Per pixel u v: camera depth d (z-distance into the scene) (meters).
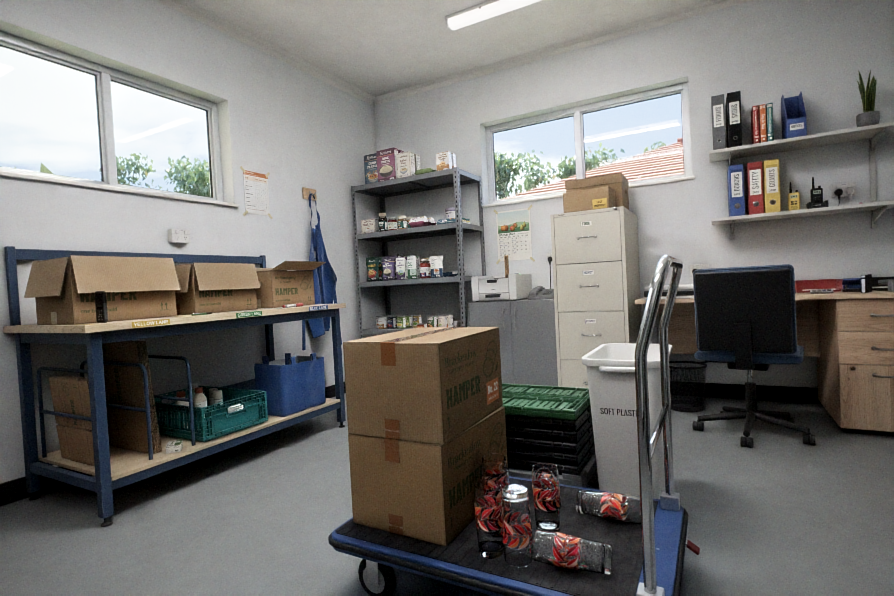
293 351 3.711
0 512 2.110
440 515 1.291
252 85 3.459
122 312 2.124
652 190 3.551
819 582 1.359
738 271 2.383
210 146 3.305
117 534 1.855
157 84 2.974
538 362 3.550
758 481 2.026
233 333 3.256
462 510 1.369
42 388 2.327
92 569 1.619
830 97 3.034
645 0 3.240
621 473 1.671
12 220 2.249
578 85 3.769
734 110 3.040
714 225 3.371
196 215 3.051
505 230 4.113
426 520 1.313
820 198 2.928
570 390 2.100
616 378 1.649
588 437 1.899
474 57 3.928
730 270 2.424
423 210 4.496
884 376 2.416
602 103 3.794
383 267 4.259
